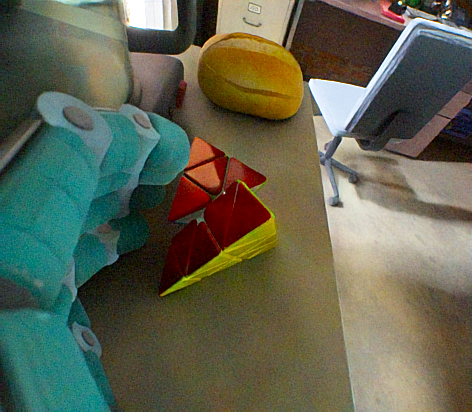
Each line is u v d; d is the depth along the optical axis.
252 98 0.239
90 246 0.099
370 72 2.215
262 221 0.095
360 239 1.428
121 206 0.104
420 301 1.288
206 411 0.122
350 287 1.237
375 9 1.416
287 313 0.159
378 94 0.955
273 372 0.138
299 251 0.187
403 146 1.948
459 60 0.879
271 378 0.136
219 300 0.153
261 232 0.105
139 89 0.186
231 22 1.523
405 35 0.816
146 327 0.136
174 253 0.144
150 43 0.164
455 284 1.408
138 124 0.064
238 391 0.130
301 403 0.133
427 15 1.557
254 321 0.151
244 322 0.149
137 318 0.137
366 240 1.434
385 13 1.373
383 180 1.793
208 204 0.130
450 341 1.200
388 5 1.473
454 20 1.689
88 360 0.086
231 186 0.116
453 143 2.383
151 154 0.070
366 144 1.253
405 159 2.020
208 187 0.135
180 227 0.175
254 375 0.135
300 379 0.139
